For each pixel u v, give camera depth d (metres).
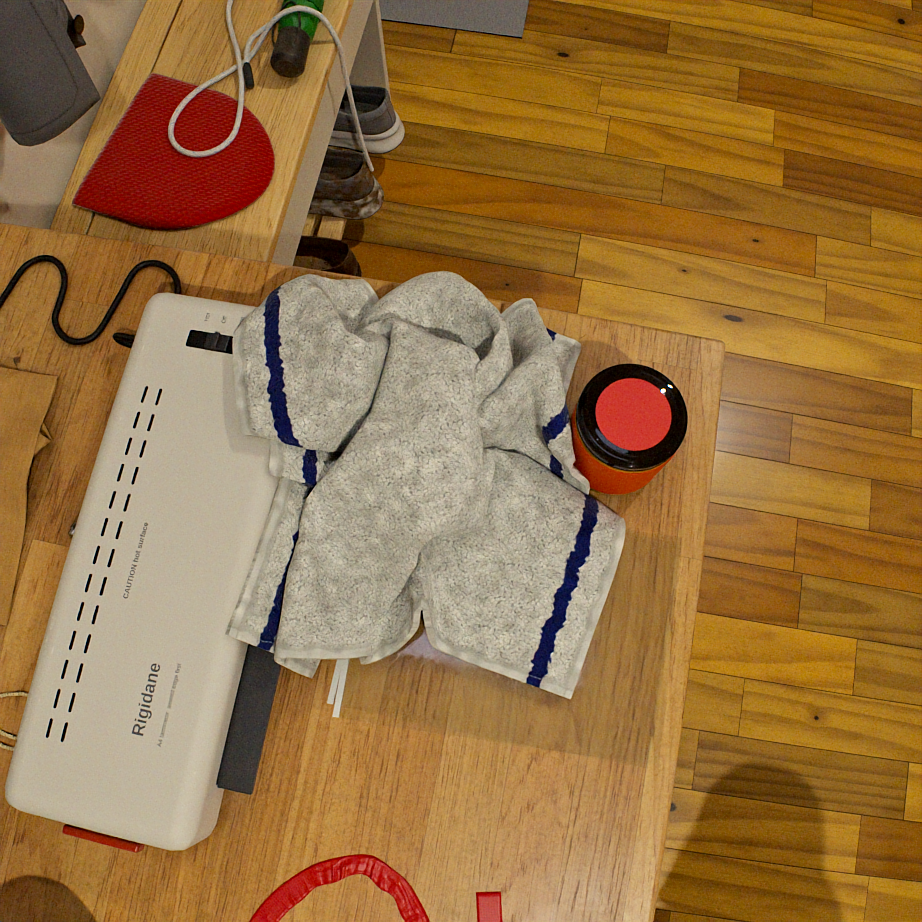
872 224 1.480
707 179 1.500
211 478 0.502
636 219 1.473
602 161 1.507
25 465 0.555
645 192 1.490
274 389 0.503
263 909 0.493
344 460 0.492
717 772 1.215
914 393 1.388
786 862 1.178
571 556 0.532
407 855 0.505
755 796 1.205
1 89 0.633
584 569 0.532
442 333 0.566
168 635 0.476
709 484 0.574
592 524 0.534
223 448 0.508
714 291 1.436
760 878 1.172
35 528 0.559
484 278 1.436
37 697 0.465
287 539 0.508
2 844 0.500
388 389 0.509
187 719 0.463
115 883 0.496
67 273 0.613
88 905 0.492
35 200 0.938
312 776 0.517
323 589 0.503
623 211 1.478
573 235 1.462
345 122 1.354
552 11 1.607
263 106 1.001
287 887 0.497
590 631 0.533
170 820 0.447
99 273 0.614
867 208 1.490
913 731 1.232
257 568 0.491
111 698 0.465
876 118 1.549
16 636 0.538
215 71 1.016
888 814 1.197
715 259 1.453
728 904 1.162
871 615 1.282
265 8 1.046
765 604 1.286
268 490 0.505
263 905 0.494
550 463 0.562
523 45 1.581
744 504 1.330
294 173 0.979
